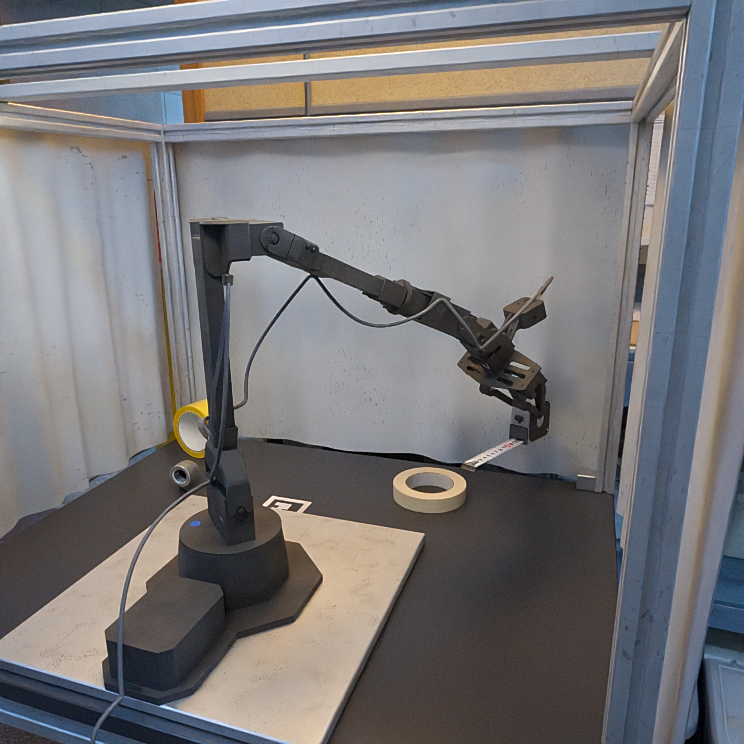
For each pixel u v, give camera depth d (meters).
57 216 1.009
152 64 0.451
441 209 1.087
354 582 0.808
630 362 1.188
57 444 1.049
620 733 0.447
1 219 0.909
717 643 1.410
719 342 0.442
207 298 0.682
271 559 0.756
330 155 1.123
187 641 0.638
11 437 0.971
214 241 0.667
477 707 0.630
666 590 0.408
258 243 0.669
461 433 1.175
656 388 0.378
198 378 1.322
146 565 0.849
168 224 1.205
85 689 0.648
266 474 1.152
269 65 0.689
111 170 1.124
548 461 1.140
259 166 1.158
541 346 1.075
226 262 0.662
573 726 0.607
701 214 0.352
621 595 0.423
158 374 1.273
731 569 1.426
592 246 1.018
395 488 1.042
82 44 0.449
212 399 0.689
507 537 0.936
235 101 1.977
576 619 0.757
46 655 0.686
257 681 0.646
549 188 1.006
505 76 1.688
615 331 0.992
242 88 1.958
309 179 1.146
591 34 1.594
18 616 0.773
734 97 0.327
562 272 1.037
